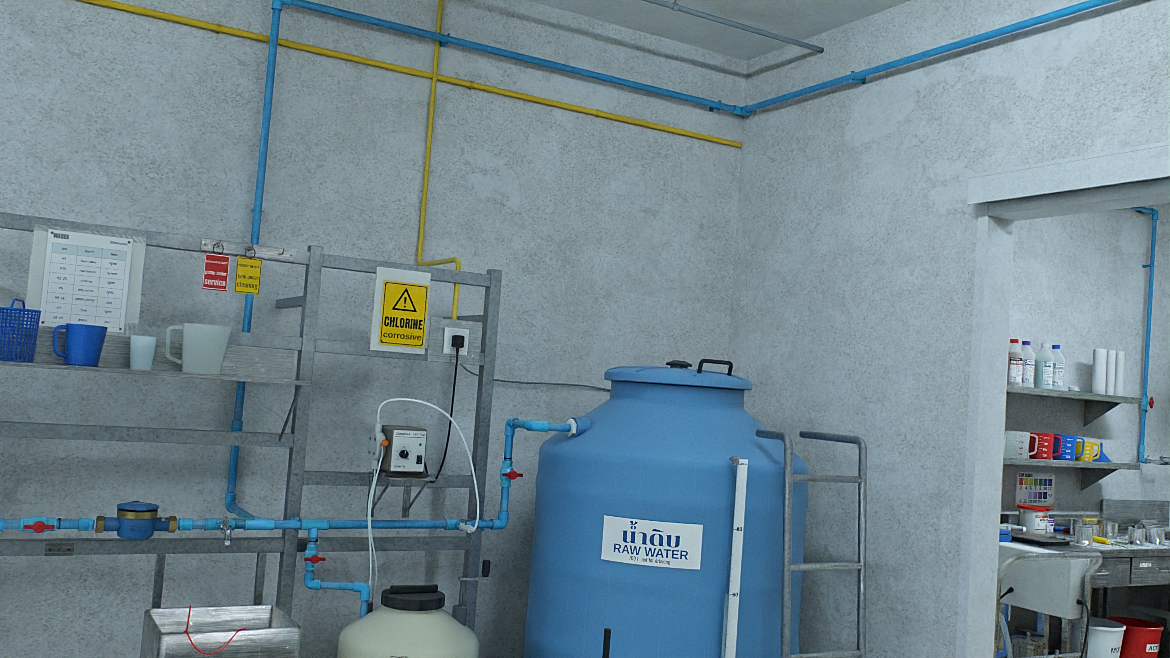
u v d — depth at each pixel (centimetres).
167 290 335.8
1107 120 303.1
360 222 367.5
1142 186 291.5
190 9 340.5
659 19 411.2
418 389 377.2
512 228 396.7
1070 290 559.4
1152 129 291.0
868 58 389.6
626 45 423.1
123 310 292.4
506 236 395.4
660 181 430.3
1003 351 338.4
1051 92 320.2
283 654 279.1
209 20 343.4
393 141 373.9
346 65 365.9
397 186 374.4
